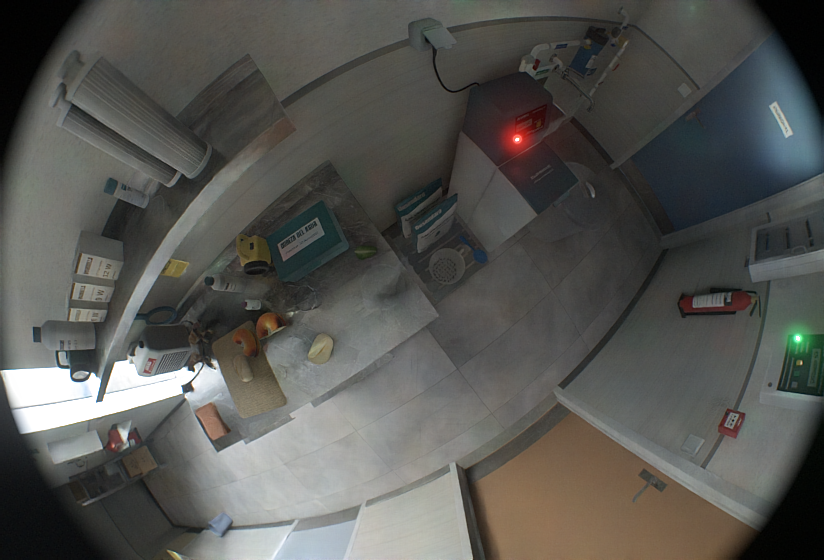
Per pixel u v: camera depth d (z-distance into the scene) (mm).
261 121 234
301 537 919
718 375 371
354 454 1337
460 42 471
